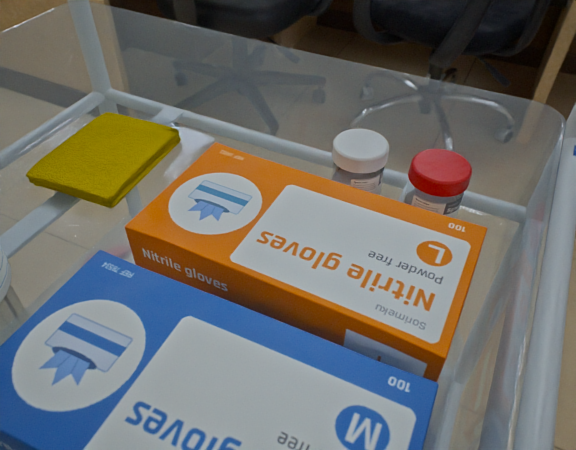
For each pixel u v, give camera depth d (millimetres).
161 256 366
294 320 336
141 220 367
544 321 282
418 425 259
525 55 2321
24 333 297
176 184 397
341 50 2470
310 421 260
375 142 440
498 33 1489
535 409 245
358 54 2437
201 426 258
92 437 254
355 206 380
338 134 451
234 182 399
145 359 285
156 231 359
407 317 307
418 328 301
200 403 267
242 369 281
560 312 286
